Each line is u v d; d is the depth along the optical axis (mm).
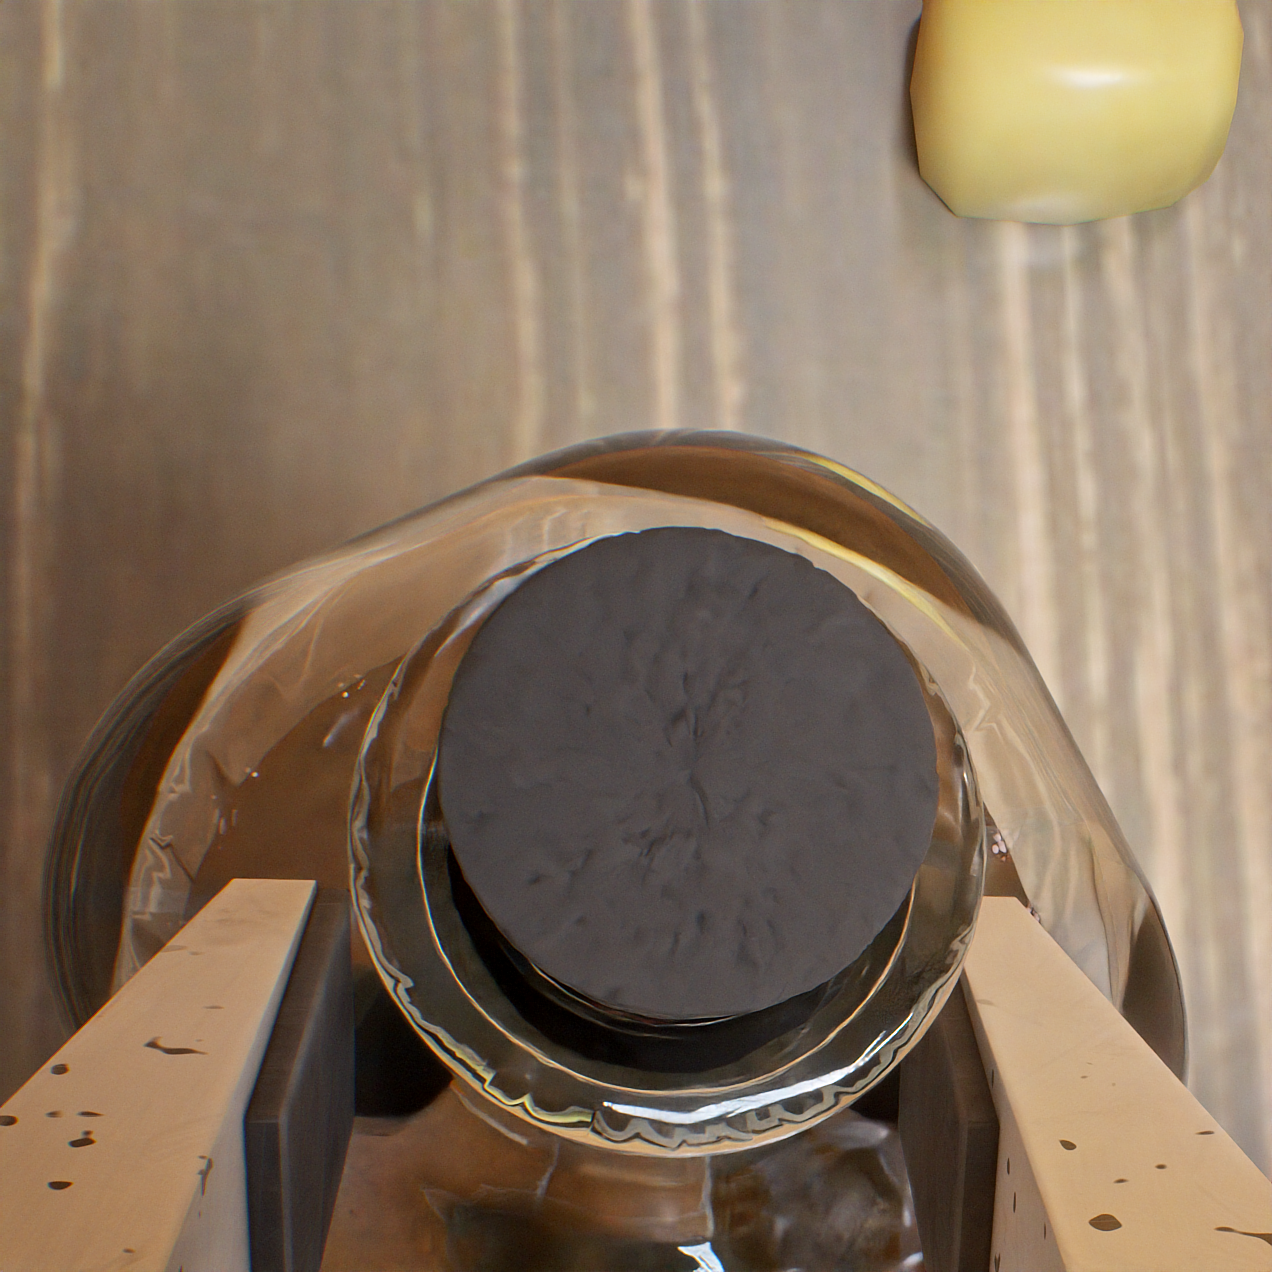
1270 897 317
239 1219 130
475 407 304
